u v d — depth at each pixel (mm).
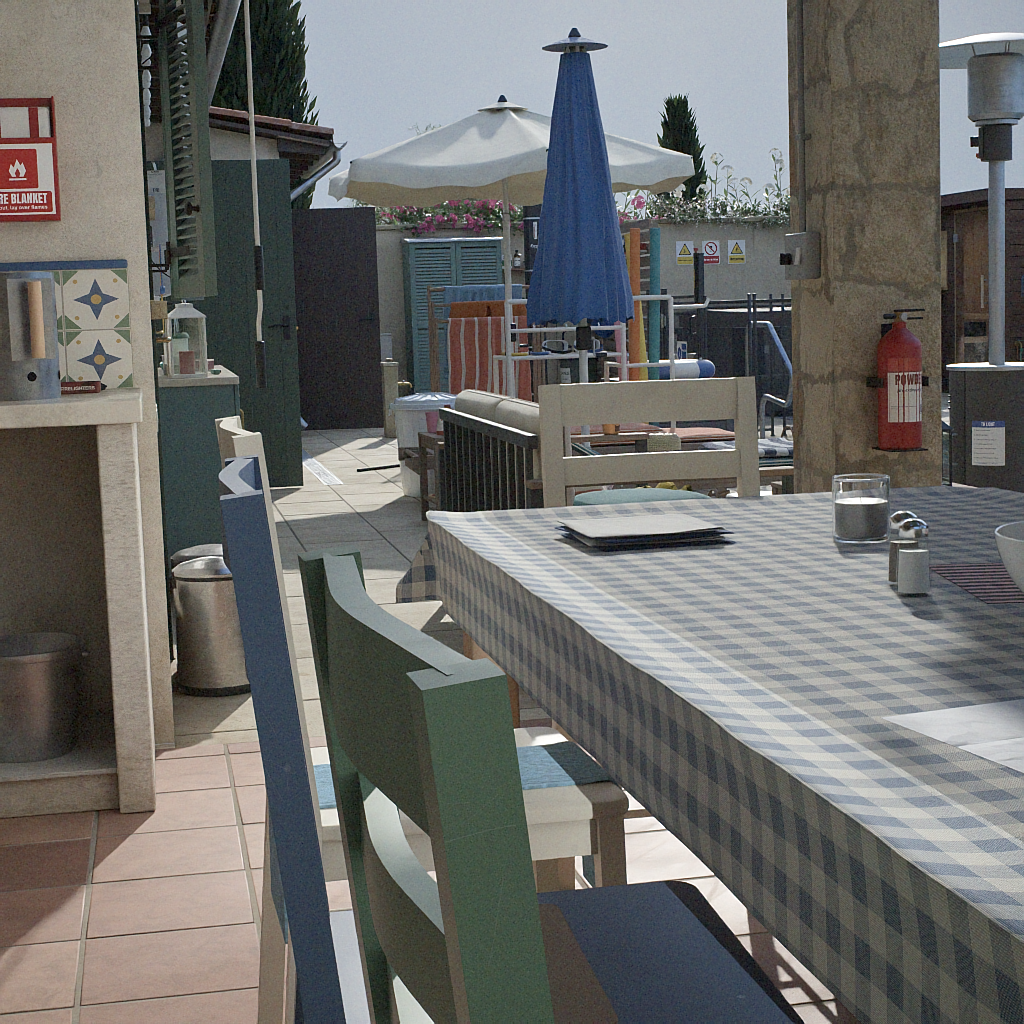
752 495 3193
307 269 15816
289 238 10669
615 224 8739
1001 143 6853
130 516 3750
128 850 3558
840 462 4417
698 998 1579
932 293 4418
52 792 3826
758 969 1643
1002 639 1697
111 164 4258
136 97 4252
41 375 3861
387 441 14493
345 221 15788
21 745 3884
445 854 676
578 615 1861
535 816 2198
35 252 4244
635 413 3181
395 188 12080
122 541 3753
